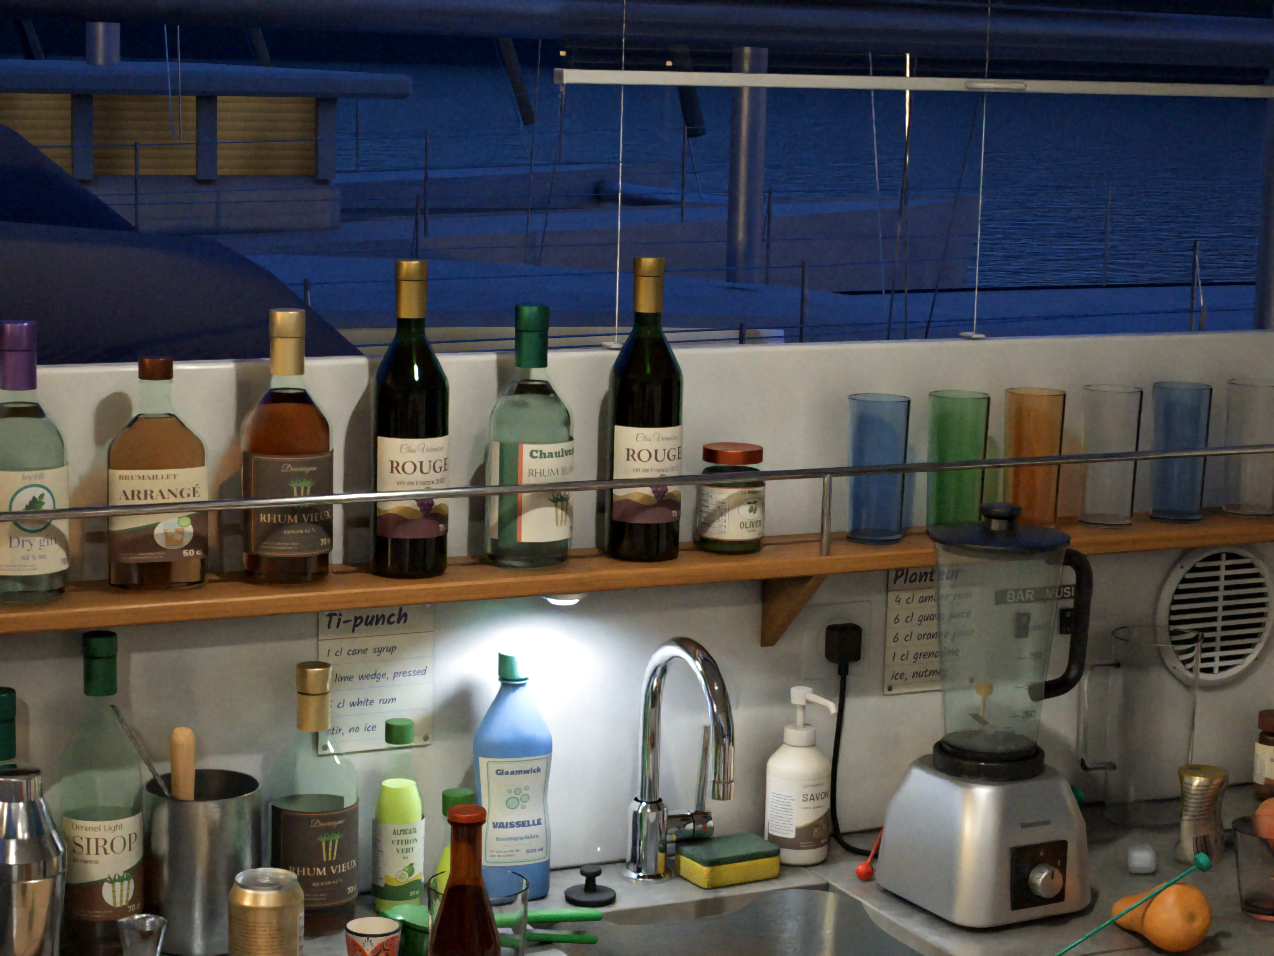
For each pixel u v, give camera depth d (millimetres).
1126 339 2899
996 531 2548
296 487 2395
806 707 2792
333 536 2526
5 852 2186
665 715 2718
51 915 2215
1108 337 2890
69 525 2410
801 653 2778
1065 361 2867
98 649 2364
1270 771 2997
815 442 2745
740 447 2634
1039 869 2535
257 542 2407
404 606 2567
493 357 2570
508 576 2492
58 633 2422
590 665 2670
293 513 2398
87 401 2399
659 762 2658
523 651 2570
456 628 2598
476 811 2112
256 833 2431
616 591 2670
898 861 2616
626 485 2523
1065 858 2561
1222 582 2998
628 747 2705
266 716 2525
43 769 2436
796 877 2691
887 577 2810
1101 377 2892
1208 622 2999
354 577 2468
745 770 2771
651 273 2549
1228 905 2635
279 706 2529
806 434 2738
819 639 2784
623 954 2587
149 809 2408
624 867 2684
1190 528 2842
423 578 2472
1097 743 2970
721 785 2505
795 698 2719
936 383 2798
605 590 2530
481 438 2577
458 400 2560
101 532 2425
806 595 2677
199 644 2484
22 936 2201
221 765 2513
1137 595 2961
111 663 2373
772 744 2780
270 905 2258
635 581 2541
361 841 2590
